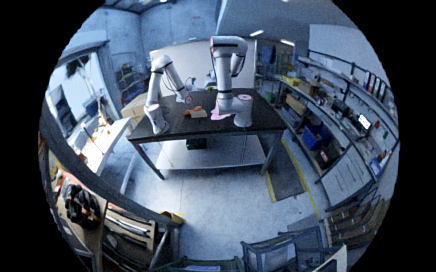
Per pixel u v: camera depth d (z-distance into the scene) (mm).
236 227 964
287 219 930
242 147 1462
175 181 1401
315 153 1328
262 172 1335
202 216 1072
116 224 572
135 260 362
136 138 819
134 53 3027
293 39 2350
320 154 1135
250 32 2856
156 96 784
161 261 624
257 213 1052
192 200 1214
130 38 2296
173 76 687
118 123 1295
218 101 689
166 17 2533
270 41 3826
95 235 151
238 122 812
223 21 1776
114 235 477
